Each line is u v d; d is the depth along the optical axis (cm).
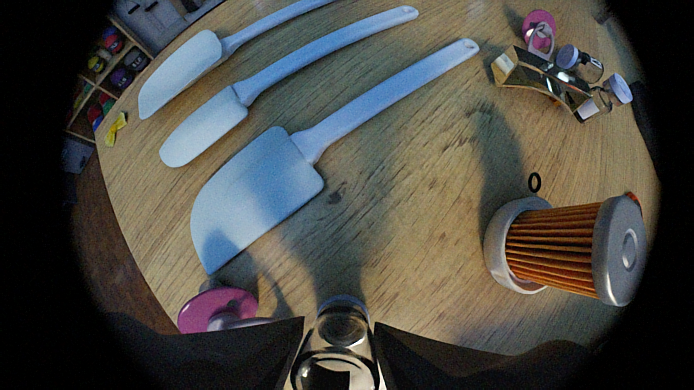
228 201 9.2
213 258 8.7
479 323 8.7
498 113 12.1
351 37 12.4
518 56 9.6
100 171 84.5
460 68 13.0
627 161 11.8
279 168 9.7
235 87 11.0
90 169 84.4
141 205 9.8
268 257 9.5
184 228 9.6
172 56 11.1
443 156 11.2
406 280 9.4
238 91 10.9
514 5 16.9
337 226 10.1
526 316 8.7
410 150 11.2
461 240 10.0
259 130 11.3
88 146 82.7
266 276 9.3
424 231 10.1
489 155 11.3
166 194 10.1
